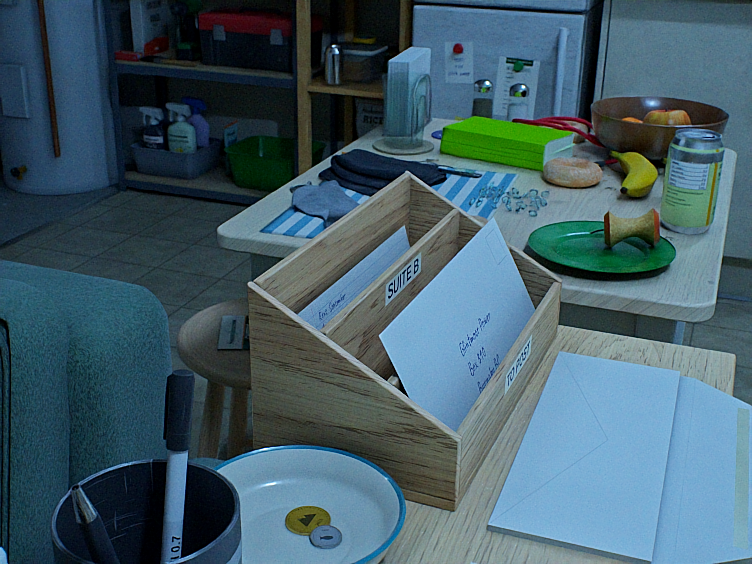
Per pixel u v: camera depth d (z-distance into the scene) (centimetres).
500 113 288.6
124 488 45.8
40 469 84.8
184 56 358.4
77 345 86.5
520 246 118.5
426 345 63.0
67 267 306.3
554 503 59.4
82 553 44.9
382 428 59.0
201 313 166.4
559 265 113.0
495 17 279.1
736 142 269.2
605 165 152.0
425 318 64.0
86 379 87.0
